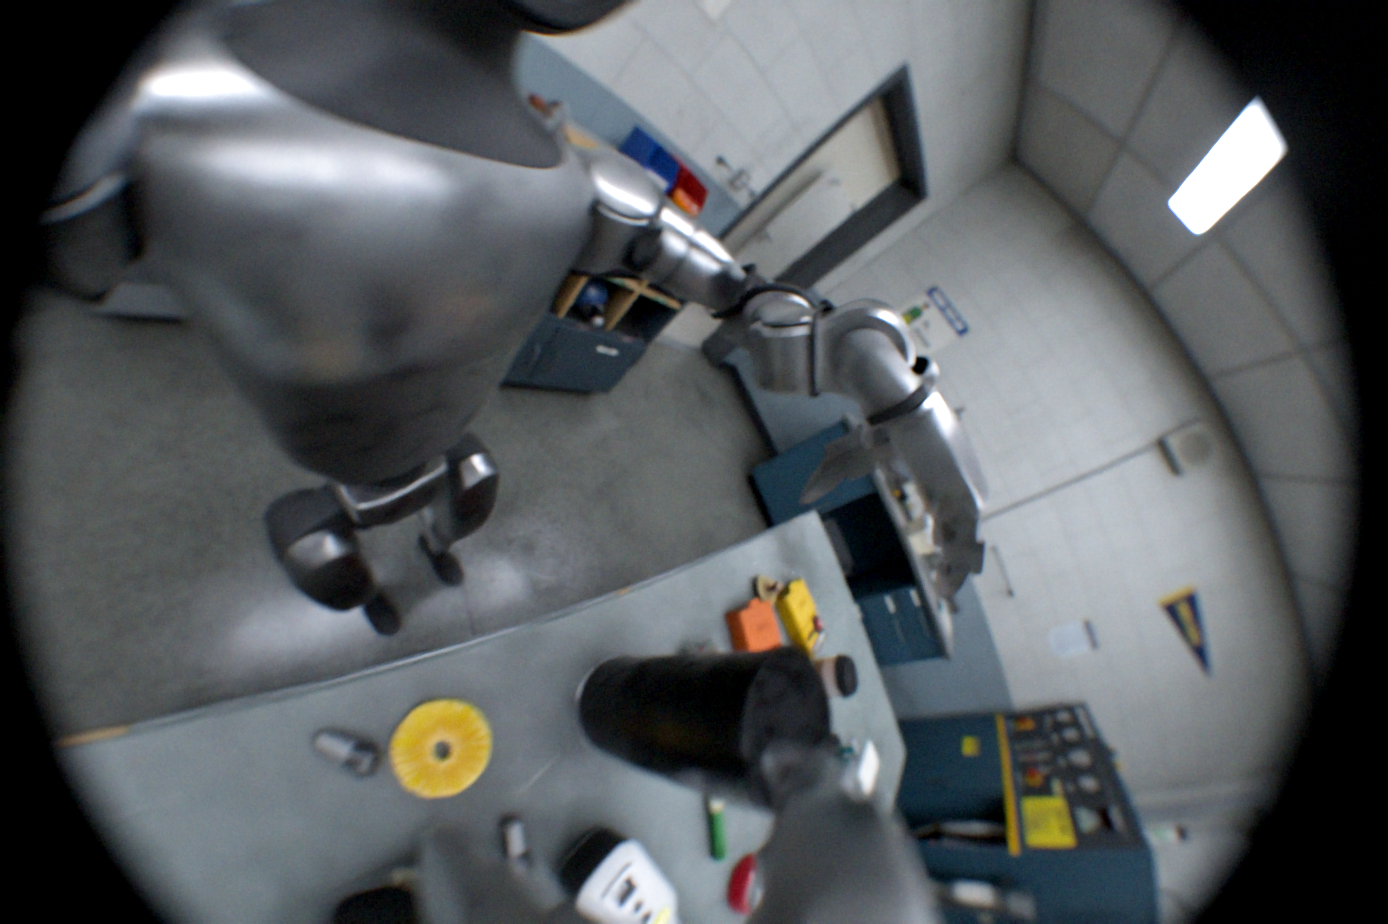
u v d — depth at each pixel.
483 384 0.225
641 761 0.183
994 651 1.614
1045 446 1.441
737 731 0.137
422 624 0.764
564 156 0.138
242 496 0.541
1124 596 1.097
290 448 0.136
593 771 0.233
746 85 0.867
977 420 1.722
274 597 0.527
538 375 1.286
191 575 0.400
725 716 0.148
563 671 0.264
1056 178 1.086
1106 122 0.613
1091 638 1.204
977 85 0.871
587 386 1.500
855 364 0.159
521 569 1.049
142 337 0.395
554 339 1.132
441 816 0.149
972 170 1.380
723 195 1.340
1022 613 1.514
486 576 0.957
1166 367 0.922
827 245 2.048
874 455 0.200
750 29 0.677
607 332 1.232
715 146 1.092
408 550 0.822
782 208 3.200
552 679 0.254
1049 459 1.427
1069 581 1.330
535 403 1.397
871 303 0.157
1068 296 1.253
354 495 0.269
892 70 0.834
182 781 0.063
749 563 0.527
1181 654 0.825
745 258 3.669
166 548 0.373
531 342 1.098
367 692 0.160
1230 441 0.705
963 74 0.828
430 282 0.114
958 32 0.657
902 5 0.591
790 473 2.079
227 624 0.427
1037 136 1.003
